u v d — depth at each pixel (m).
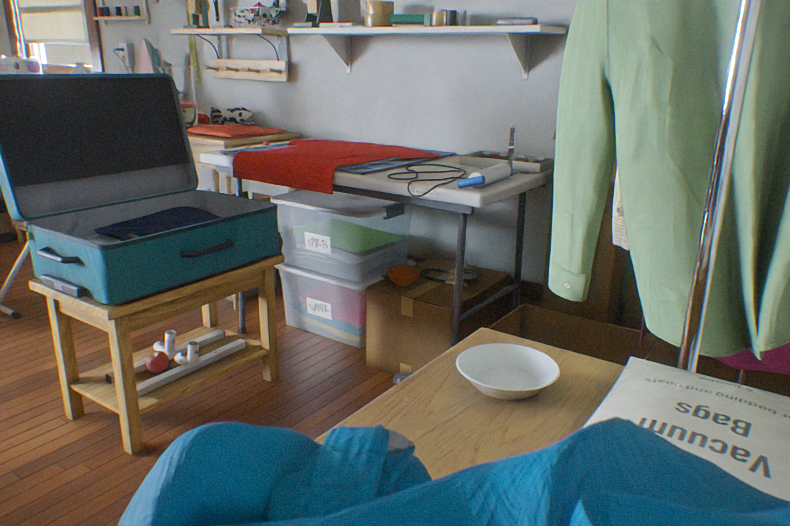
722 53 0.917
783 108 0.901
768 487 0.498
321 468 0.381
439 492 0.358
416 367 2.263
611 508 0.298
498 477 0.364
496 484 0.360
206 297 1.972
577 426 0.631
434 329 2.176
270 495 0.387
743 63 0.788
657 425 0.568
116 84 2.097
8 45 4.317
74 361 1.980
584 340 2.089
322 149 2.482
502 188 1.895
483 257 2.609
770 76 0.878
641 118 0.972
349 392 2.211
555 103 2.281
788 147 0.904
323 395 2.188
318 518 0.339
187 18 3.200
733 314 1.011
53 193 1.964
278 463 0.407
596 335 2.060
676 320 1.015
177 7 3.282
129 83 2.132
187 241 1.824
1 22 4.293
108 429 1.974
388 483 0.394
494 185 1.915
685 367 0.919
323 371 2.354
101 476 1.757
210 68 3.118
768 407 0.612
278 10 2.771
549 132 2.320
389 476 0.399
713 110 0.943
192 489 0.358
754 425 0.574
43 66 4.194
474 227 2.598
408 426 0.626
